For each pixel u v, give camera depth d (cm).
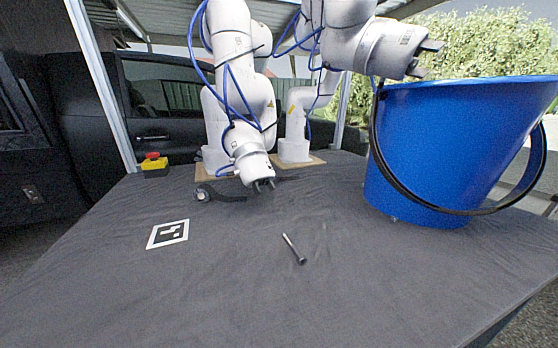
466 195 31.1
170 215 40.0
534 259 28.0
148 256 29.4
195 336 19.2
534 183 31.0
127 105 118.1
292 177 58.9
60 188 117.3
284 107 577.0
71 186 118.9
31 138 102.6
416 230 34.6
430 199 33.1
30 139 102.7
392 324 20.1
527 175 32.2
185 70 184.6
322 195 47.8
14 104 97.1
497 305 21.8
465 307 21.6
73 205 123.5
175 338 19.1
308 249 30.4
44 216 120.2
